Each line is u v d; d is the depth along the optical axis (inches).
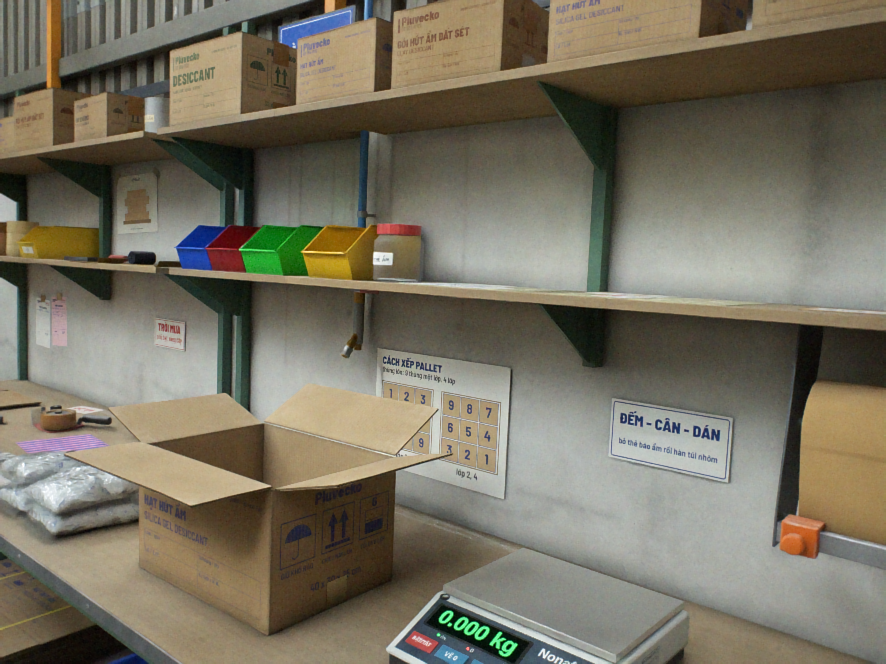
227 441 62.57
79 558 58.37
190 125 75.67
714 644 48.96
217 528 50.58
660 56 43.20
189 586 52.97
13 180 130.99
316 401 65.77
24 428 99.17
